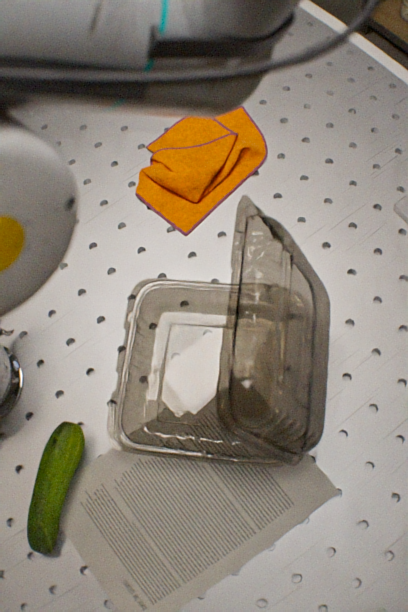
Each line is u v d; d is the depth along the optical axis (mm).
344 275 744
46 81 184
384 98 861
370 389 680
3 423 704
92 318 752
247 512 635
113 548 630
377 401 673
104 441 685
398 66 894
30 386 722
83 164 858
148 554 624
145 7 235
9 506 659
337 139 834
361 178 802
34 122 908
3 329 707
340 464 647
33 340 747
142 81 188
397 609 567
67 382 720
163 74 189
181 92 286
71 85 228
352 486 635
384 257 749
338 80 884
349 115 851
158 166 814
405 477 632
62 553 631
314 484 641
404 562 590
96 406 704
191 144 847
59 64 220
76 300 765
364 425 663
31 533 608
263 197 803
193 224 792
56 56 220
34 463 680
